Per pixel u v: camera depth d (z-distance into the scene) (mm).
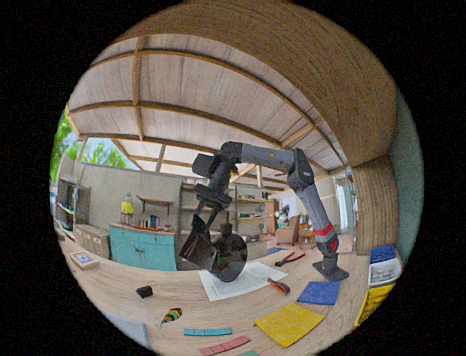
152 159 2376
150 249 1010
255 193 2544
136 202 1342
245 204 2340
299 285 228
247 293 236
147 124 1402
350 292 84
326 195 3795
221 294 229
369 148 188
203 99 1224
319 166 3181
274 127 1784
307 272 293
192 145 2129
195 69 794
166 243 1140
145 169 2908
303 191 311
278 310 137
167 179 1706
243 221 2214
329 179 3743
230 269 312
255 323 108
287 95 1152
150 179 1551
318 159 2855
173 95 1064
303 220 4422
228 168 338
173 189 1722
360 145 191
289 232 3370
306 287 199
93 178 892
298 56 61
